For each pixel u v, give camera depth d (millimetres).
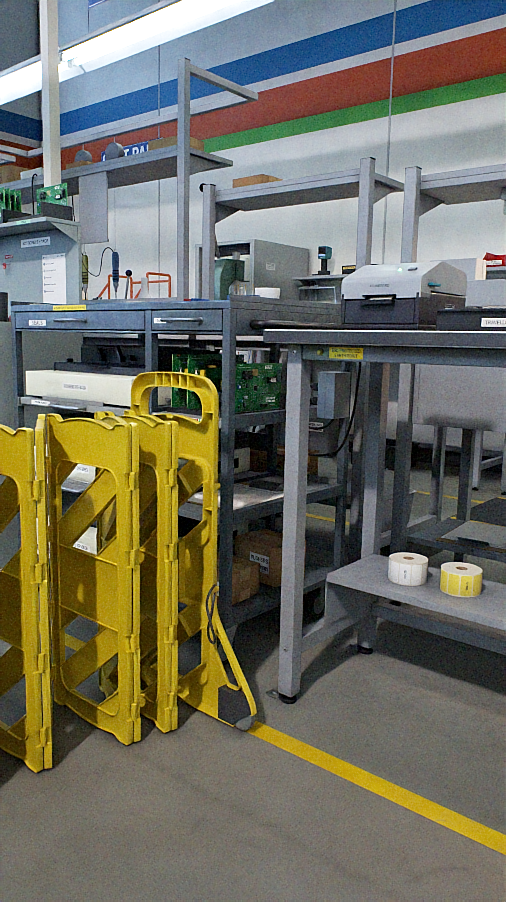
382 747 1550
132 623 1522
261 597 2019
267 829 1283
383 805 1356
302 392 1605
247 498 2017
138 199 6910
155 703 1614
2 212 2709
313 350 1566
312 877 1171
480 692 1803
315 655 1995
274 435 2366
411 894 1139
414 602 1624
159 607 1563
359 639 2013
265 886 1149
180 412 1919
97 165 3149
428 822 1310
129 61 6786
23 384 2532
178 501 1681
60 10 7350
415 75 4988
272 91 5773
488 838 1270
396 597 1653
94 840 1246
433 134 4952
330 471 4804
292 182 2498
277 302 1847
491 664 1961
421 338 1342
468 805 1361
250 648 2032
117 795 1369
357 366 2410
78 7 7168
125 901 1113
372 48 5174
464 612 1548
